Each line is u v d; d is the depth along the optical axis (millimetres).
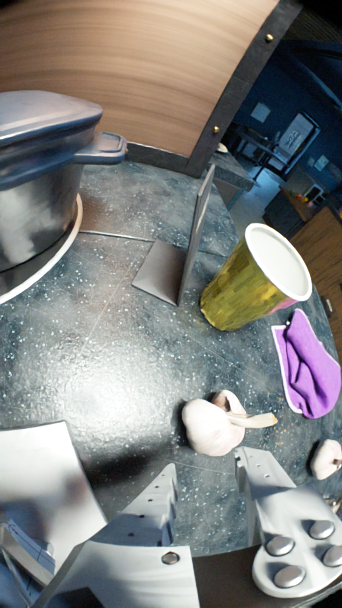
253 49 97
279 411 184
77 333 162
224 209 334
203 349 191
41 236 159
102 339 166
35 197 116
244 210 2324
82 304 174
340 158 3330
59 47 92
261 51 96
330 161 3585
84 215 223
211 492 127
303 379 188
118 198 256
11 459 92
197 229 139
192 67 155
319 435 183
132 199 264
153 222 252
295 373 202
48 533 68
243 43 92
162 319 192
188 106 225
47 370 140
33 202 118
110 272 198
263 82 2106
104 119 241
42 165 96
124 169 302
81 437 126
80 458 117
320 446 159
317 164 3843
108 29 79
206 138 279
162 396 159
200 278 231
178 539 96
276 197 2109
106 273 196
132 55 133
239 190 532
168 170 346
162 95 207
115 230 226
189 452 142
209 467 139
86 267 192
